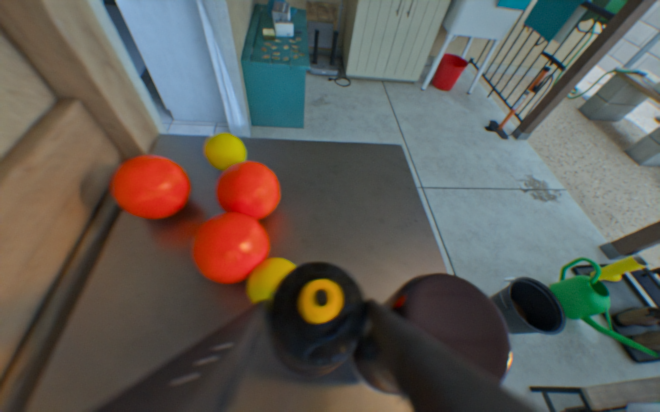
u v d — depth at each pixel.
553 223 1.677
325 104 2.135
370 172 0.486
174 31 1.337
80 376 0.257
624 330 1.294
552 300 1.149
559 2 1.858
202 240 0.276
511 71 3.010
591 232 1.675
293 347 0.143
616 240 1.524
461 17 1.973
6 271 0.254
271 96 1.668
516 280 1.188
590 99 2.591
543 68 1.832
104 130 0.384
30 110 0.307
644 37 3.132
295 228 0.392
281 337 0.145
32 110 0.309
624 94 2.378
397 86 2.484
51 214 0.301
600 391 0.878
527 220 1.662
